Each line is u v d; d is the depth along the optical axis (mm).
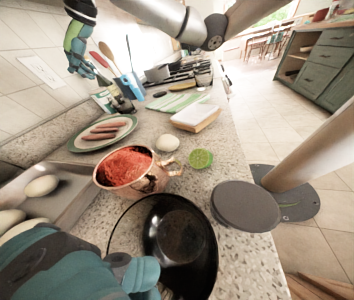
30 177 281
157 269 58
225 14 320
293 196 730
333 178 863
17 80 355
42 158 395
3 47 332
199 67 874
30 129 379
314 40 1837
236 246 133
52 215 219
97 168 157
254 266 119
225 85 682
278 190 728
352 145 326
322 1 3662
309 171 478
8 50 341
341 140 334
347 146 335
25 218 223
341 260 587
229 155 232
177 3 275
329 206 751
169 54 1783
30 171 282
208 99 459
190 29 308
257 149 1211
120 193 136
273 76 2587
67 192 254
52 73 432
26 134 362
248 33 4498
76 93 513
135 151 200
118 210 198
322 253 617
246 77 2934
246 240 135
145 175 134
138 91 597
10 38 345
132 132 396
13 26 350
